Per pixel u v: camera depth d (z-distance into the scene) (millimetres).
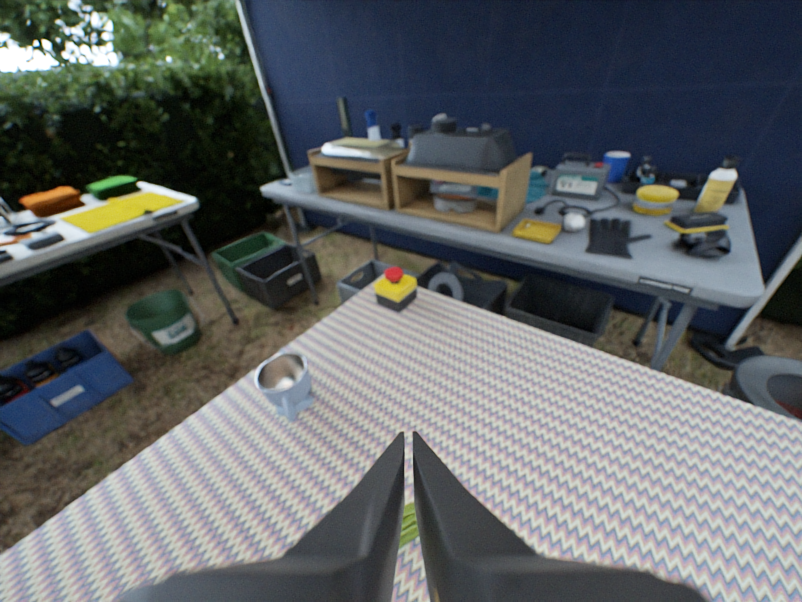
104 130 2035
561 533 357
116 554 377
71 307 2215
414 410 497
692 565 327
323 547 61
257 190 2915
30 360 1427
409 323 664
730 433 430
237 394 552
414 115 1774
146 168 2158
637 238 852
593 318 1285
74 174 1988
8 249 1180
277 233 2959
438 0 1422
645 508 369
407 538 344
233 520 395
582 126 1347
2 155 1753
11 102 1648
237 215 2862
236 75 2470
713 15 1003
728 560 328
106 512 415
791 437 420
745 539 340
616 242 850
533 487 396
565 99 1335
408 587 331
